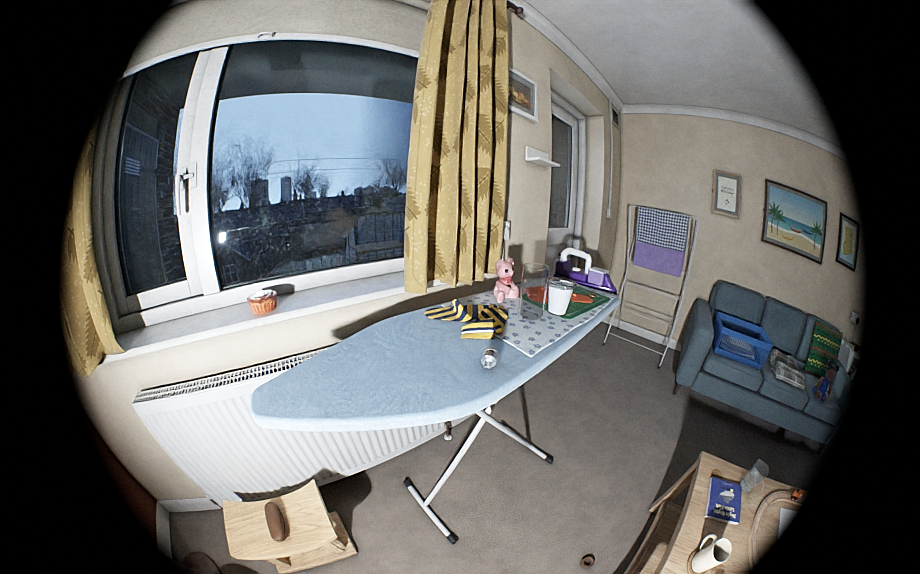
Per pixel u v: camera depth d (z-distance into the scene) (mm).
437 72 564
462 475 945
